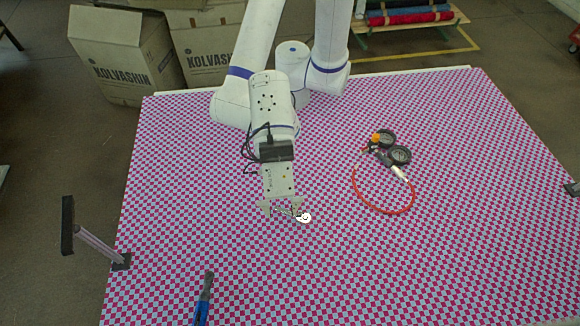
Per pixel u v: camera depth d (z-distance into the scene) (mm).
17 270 1811
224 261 1064
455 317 965
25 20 3434
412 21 2992
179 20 2141
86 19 2097
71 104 2643
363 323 953
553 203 1209
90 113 2581
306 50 1324
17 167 2249
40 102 2655
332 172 1289
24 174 2213
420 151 1359
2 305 1698
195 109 1505
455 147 1374
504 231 1137
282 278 1032
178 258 1069
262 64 828
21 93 2722
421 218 1166
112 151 2343
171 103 1529
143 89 2408
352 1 986
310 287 1015
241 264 1058
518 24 3455
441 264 1063
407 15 2970
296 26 3399
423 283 1025
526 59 3069
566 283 1028
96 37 2097
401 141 1393
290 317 962
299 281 1026
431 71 1694
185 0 1996
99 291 1745
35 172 2224
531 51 3150
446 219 1164
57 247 1895
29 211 2039
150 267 1050
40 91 2739
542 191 1241
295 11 3590
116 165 2265
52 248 1891
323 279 1031
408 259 1073
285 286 1017
